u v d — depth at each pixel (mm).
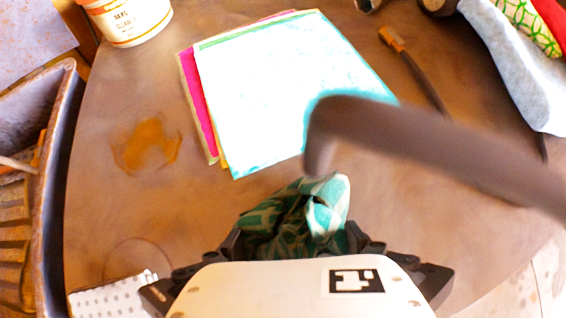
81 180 233
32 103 381
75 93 353
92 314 141
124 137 257
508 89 220
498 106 234
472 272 157
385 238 184
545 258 735
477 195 190
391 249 179
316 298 76
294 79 266
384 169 214
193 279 98
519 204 173
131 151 246
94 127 269
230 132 239
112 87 301
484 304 723
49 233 226
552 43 219
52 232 231
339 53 281
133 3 288
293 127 237
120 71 316
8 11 243
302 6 347
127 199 219
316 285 86
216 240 196
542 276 692
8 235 342
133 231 202
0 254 315
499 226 171
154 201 216
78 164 244
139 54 329
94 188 227
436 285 93
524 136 211
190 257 189
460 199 191
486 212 180
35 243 194
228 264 114
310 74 268
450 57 276
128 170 235
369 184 209
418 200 196
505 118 225
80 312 141
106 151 249
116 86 301
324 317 65
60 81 372
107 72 319
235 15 349
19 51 309
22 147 469
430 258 170
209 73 282
